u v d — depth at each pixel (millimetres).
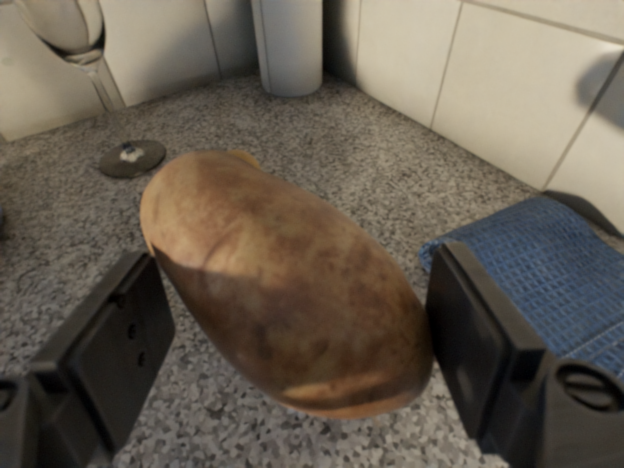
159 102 504
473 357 73
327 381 77
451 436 207
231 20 509
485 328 67
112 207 352
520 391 62
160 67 493
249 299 77
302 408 82
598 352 223
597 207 316
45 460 60
